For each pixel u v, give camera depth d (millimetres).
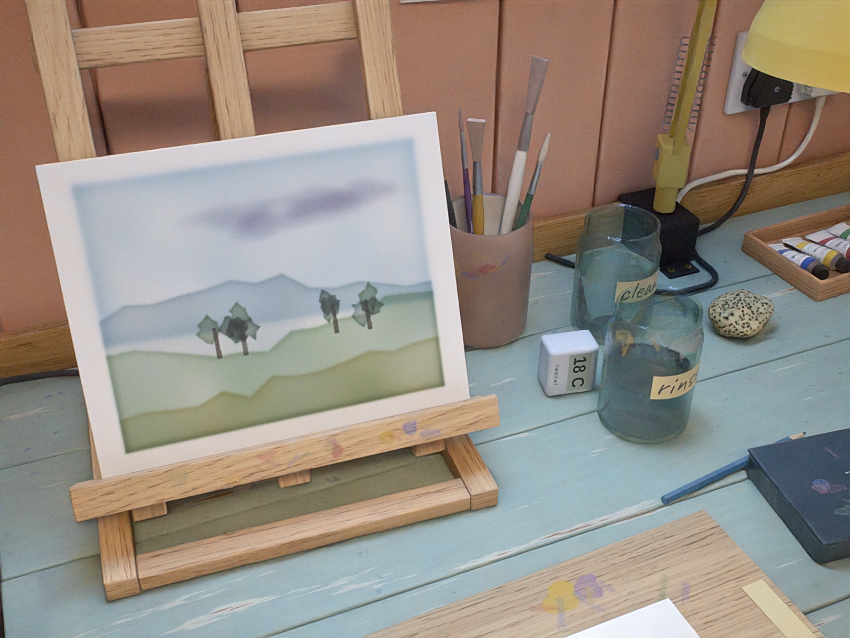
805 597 701
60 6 652
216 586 709
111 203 679
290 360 736
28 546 740
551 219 1048
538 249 1058
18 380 879
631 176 1088
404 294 753
